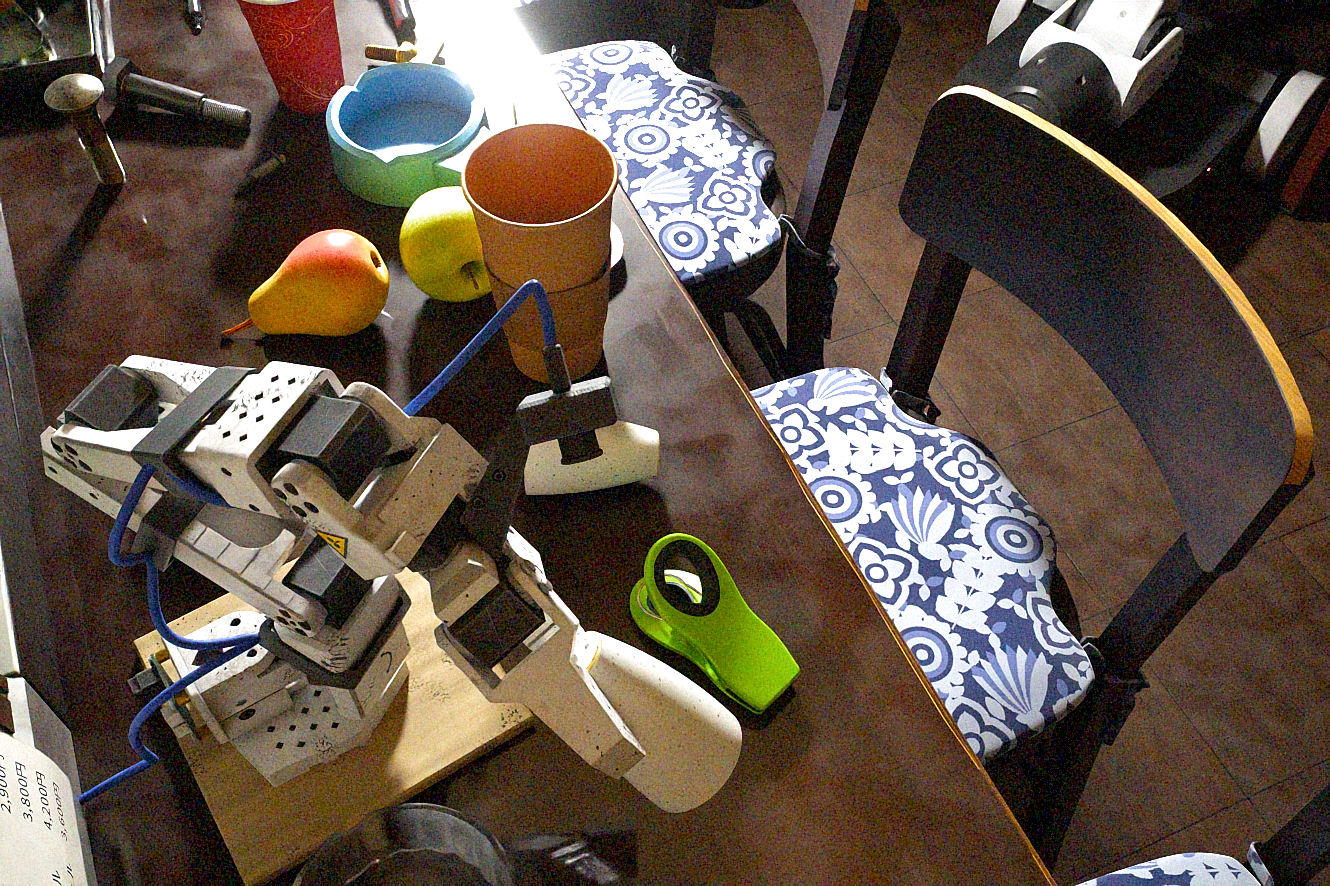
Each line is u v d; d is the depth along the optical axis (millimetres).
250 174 937
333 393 496
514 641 485
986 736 997
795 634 718
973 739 995
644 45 1519
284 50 933
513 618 481
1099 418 2022
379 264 830
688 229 1322
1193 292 898
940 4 2680
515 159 762
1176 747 1692
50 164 952
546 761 673
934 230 1092
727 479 782
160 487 515
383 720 675
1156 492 1937
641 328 856
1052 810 1304
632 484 779
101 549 751
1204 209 2309
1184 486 927
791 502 772
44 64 976
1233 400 868
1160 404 950
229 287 877
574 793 662
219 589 735
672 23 2639
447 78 954
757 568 744
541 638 536
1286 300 2175
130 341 848
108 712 689
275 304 819
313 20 920
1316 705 1728
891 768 671
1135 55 2067
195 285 878
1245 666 1763
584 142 749
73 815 616
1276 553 1872
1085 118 1982
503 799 660
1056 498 1930
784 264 2224
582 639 513
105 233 908
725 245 1317
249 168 950
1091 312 1000
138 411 541
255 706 643
